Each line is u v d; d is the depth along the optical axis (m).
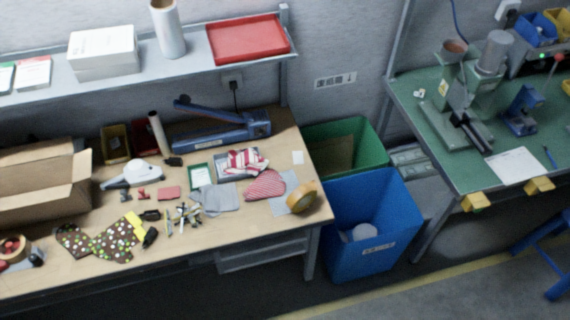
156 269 2.022
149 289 2.162
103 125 1.800
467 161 1.682
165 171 1.717
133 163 1.694
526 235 2.145
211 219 1.572
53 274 1.436
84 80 1.357
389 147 2.562
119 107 1.746
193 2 1.466
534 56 1.842
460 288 2.160
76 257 1.465
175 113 1.859
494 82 1.535
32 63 1.389
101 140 1.727
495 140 1.753
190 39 1.513
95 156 1.769
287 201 1.528
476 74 1.524
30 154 1.512
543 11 1.981
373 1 1.671
